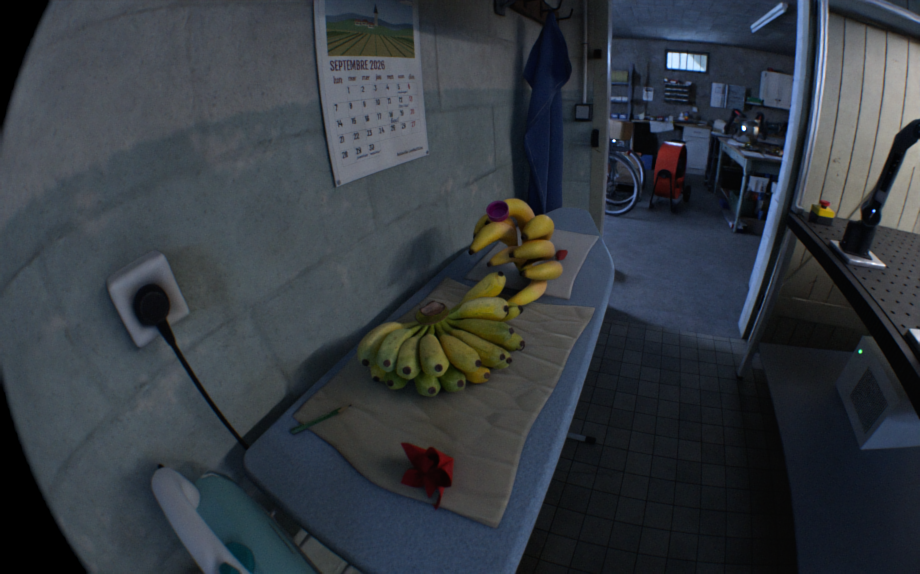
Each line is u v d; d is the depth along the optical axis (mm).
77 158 114
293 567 169
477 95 845
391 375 394
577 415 1351
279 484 262
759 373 1482
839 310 1358
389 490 284
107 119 141
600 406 1390
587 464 1138
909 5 663
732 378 1475
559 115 1098
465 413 382
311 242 451
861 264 691
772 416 1238
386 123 553
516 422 370
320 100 417
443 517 265
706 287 2233
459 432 356
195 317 280
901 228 1085
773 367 1226
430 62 636
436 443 341
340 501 263
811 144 964
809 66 1065
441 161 745
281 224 396
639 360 1637
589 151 1582
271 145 359
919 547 367
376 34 475
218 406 302
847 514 603
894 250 780
